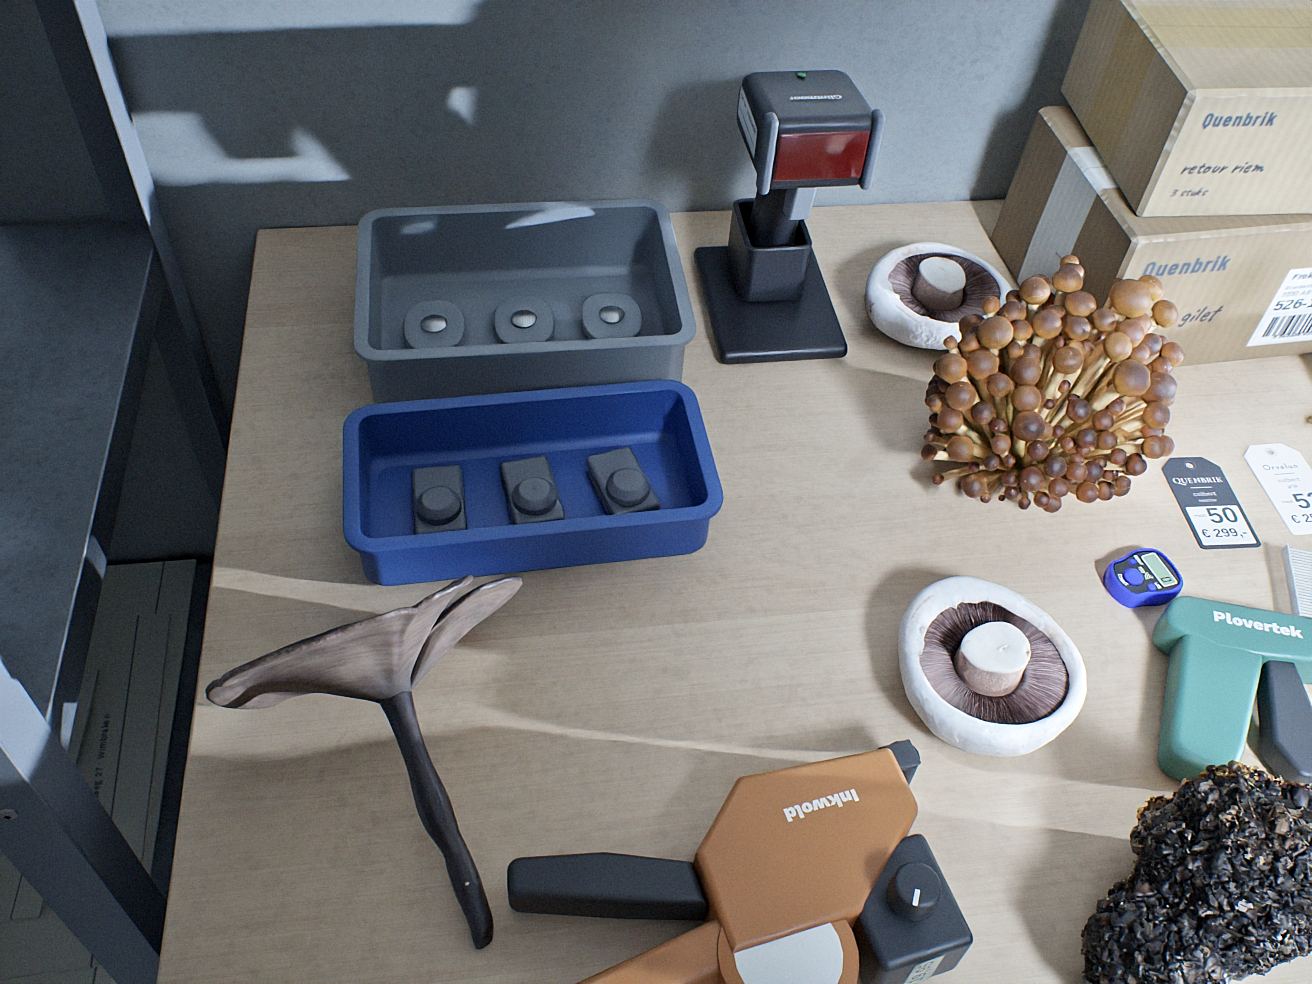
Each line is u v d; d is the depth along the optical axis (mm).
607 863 535
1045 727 587
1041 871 576
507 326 790
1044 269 835
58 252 814
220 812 574
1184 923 490
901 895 503
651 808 588
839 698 635
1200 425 790
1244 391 814
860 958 528
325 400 762
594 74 821
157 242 825
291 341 797
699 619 664
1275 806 489
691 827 582
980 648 606
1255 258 755
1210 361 825
